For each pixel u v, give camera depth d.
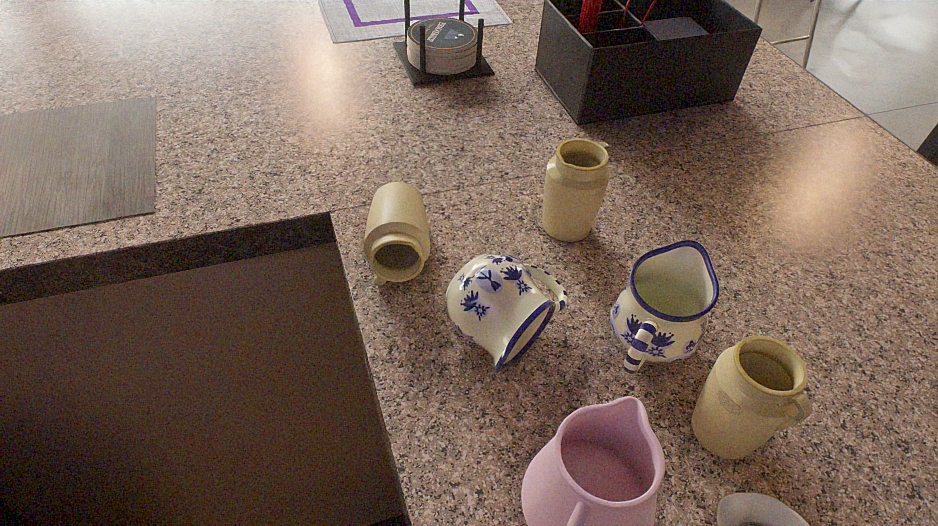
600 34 0.747
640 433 0.401
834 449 0.486
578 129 0.775
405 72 0.849
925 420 0.509
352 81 0.826
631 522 0.372
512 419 0.490
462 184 0.689
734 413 0.430
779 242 0.649
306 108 0.777
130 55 0.844
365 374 0.940
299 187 0.671
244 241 0.639
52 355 0.707
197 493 1.032
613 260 0.618
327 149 0.721
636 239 0.641
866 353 0.553
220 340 0.780
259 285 0.733
